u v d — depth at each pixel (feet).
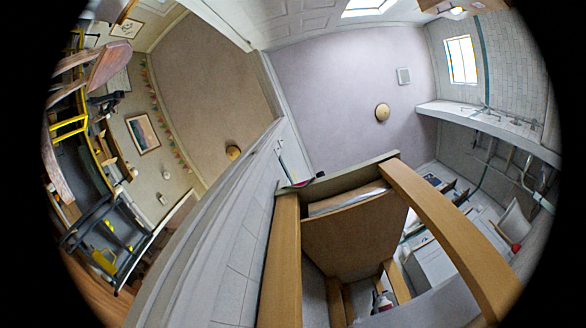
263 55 4.842
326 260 1.825
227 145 6.773
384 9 2.899
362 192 1.465
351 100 5.973
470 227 0.399
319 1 1.866
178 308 0.179
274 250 0.986
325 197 1.724
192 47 4.402
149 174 4.070
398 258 3.912
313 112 6.211
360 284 3.687
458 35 2.196
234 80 5.428
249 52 3.925
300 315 0.495
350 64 5.251
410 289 2.527
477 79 2.433
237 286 0.547
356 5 3.101
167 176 5.042
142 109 4.019
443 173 6.140
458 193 4.149
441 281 1.526
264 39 3.231
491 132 1.805
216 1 1.095
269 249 1.008
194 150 6.824
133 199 2.886
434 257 2.258
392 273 1.794
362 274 3.501
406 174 1.164
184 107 5.728
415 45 4.463
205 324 0.204
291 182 2.695
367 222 1.412
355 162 7.364
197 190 6.990
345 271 2.181
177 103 5.582
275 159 2.299
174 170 5.711
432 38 3.796
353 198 1.423
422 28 3.881
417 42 4.359
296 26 2.902
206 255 0.471
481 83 2.296
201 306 0.263
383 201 1.274
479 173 3.577
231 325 0.315
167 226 10.906
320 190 1.672
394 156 1.501
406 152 7.186
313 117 6.309
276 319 0.451
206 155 6.983
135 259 1.516
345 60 5.178
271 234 1.165
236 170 1.293
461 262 0.298
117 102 1.786
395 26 4.146
